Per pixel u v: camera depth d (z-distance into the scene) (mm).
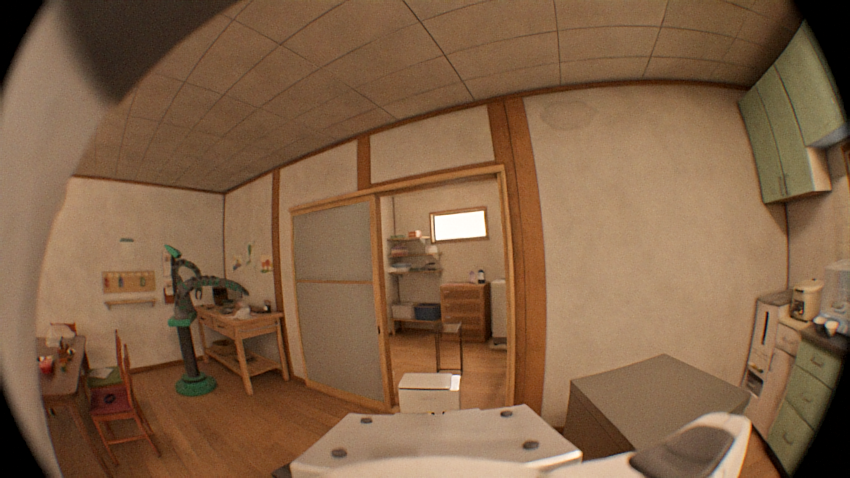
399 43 1216
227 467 1090
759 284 843
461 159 1935
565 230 1607
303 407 2146
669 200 1273
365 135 2311
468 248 4484
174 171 2349
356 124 2146
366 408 2207
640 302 1353
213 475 958
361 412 2133
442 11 989
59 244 1153
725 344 970
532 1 871
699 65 898
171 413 1469
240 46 986
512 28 1082
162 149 1773
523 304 1702
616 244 1450
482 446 83
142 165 1924
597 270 1503
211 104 1409
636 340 1343
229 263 3460
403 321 4948
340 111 1897
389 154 2212
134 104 1022
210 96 1318
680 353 1166
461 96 1805
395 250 4804
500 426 101
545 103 1657
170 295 2632
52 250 1038
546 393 1594
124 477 452
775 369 445
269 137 2130
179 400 1737
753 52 442
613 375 942
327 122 2044
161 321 2473
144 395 1549
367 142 2306
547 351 1619
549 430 85
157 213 2578
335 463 71
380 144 2257
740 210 968
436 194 4764
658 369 842
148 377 1943
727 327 981
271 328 2669
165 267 2632
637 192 1384
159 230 2602
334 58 1277
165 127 1459
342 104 1799
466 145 1919
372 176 2281
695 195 1172
